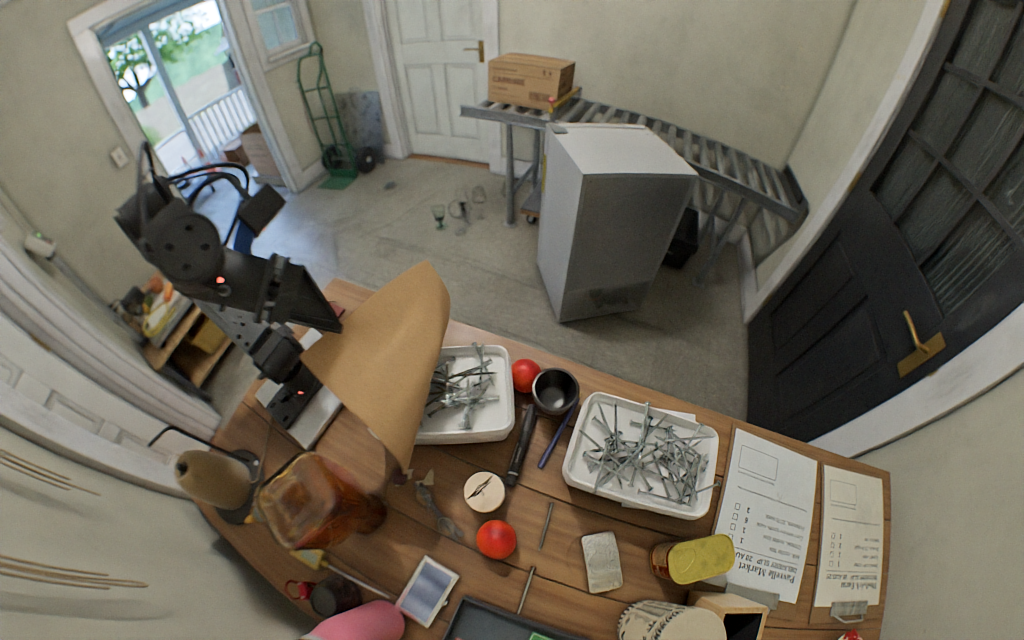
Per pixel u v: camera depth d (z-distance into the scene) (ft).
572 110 4.989
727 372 5.113
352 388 1.165
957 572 0.626
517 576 1.323
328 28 5.513
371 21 5.237
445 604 1.219
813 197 3.870
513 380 1.756
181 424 3.460
